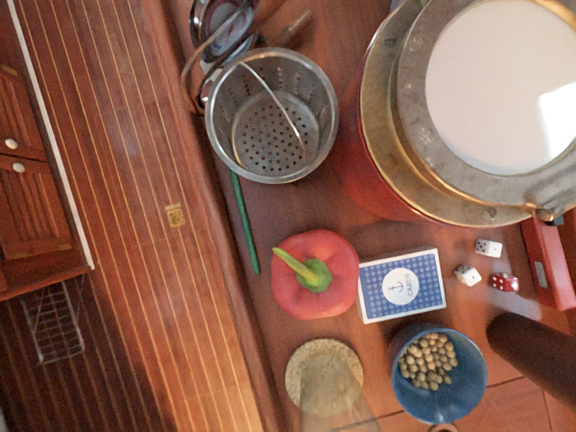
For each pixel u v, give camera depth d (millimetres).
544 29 129
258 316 243
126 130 950
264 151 235
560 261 228
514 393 254
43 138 917
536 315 251
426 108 126
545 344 198
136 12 932
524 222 239
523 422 255
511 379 255
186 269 979
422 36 124
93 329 979
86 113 943
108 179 956
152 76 944
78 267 920
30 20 923
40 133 910
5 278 685
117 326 981
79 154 949
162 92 947
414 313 228
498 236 246
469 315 249
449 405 221
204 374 999
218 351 996
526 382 254
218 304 988
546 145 132
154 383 995
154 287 978
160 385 996
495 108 130
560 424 257
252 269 241
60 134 944
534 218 229
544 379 191
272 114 235
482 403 253
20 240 740
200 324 990
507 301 249
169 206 966
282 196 239
